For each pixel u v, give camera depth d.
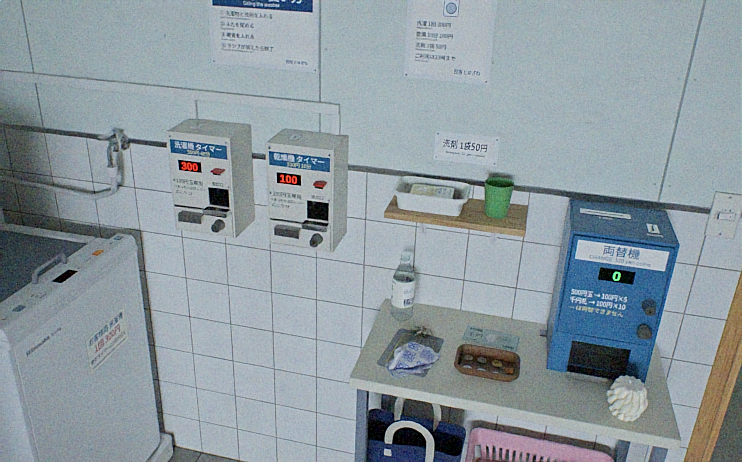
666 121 1.591
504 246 1.824
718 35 1.492
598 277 1.552
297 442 2.310
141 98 1.921
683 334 1.797
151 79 1.888
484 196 1.781
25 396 1.657
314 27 1.708
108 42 1.875
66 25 1.887
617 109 1.608
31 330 1.640
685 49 1.519
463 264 1.877
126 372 2.098
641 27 1.524
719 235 1.661
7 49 1.967
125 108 1.947
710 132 1.577
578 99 1.621
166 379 2.345
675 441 1.472
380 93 1.739
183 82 1.867
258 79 1.808
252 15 1.736
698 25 1.495
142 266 2.168
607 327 1.598
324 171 1.712
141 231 2.113
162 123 1.937
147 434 2.282
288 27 1.725
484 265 1.862
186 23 1.795
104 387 1.990
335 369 2.140
